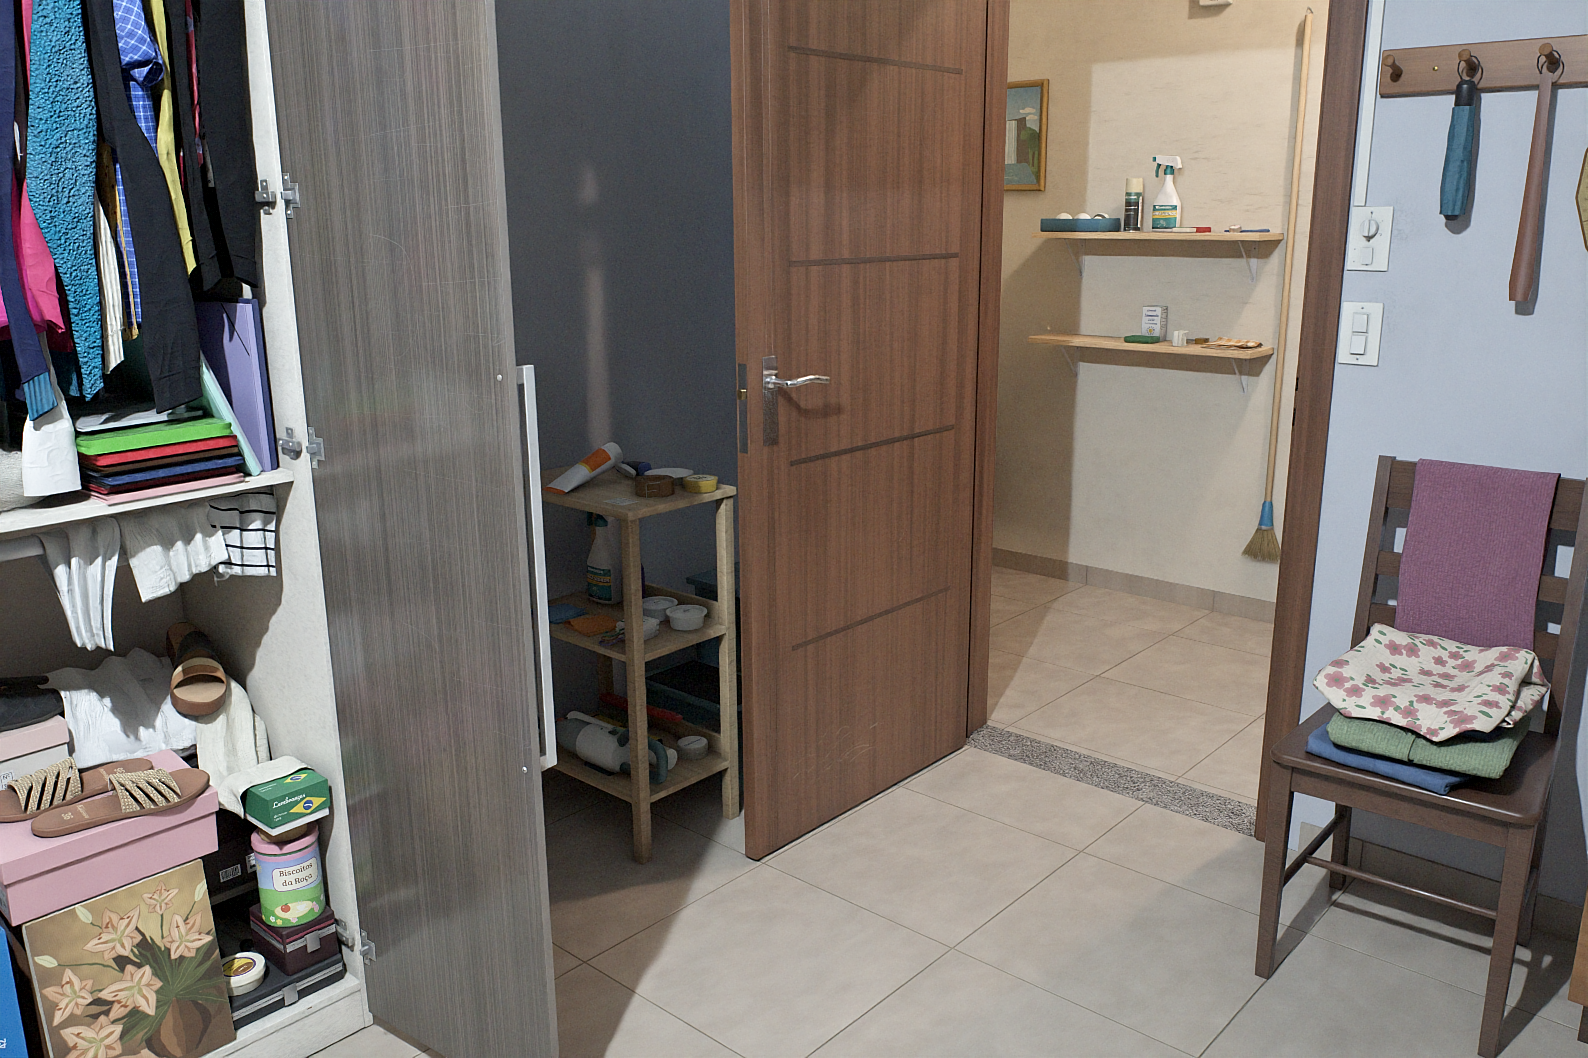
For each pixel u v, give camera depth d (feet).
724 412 11.031
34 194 5.244
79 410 6.156
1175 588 14.493
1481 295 7.463
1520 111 7.147
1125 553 14.873
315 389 6.037
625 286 9.966
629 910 8.236
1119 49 13.747
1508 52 7.075
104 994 5.969
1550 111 7.049
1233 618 13.982
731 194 10.673
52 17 5.160
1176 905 8.236
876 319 8.849
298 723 6.862
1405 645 7.190
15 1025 5.702
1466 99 7.133
